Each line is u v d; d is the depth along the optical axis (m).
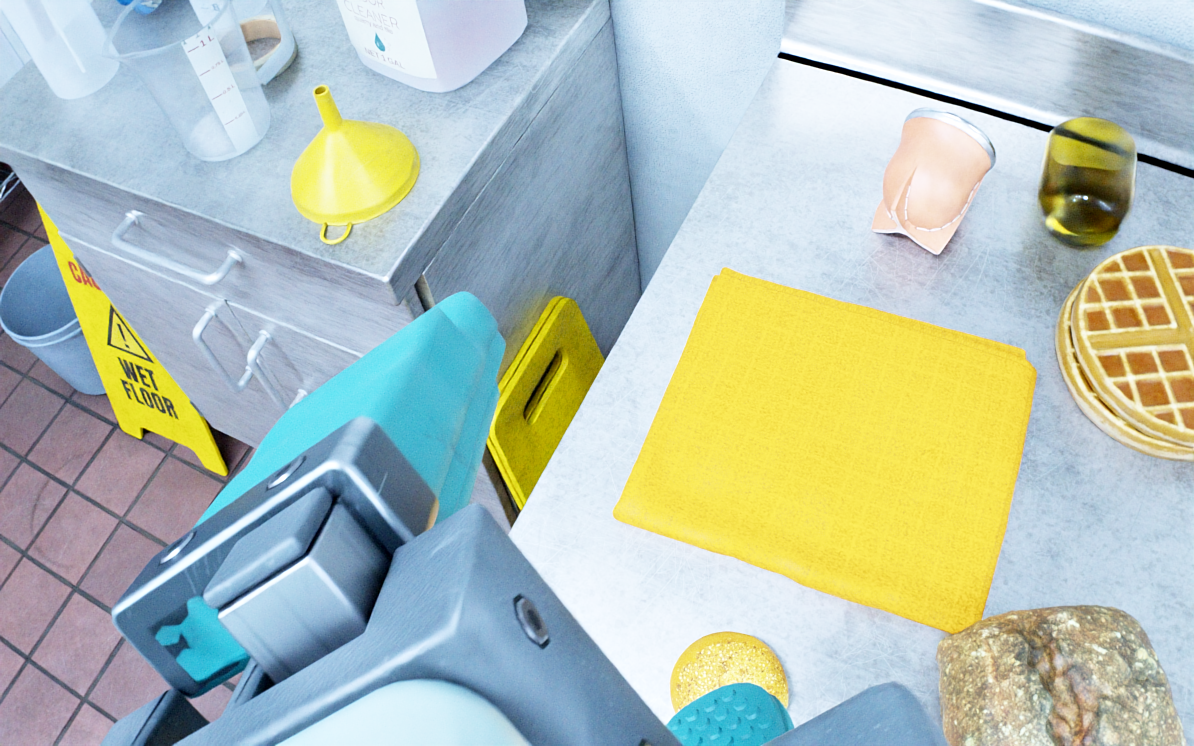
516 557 0.080
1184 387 0.643
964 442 0.661
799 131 0.859
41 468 1.785
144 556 1.660
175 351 1.349
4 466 1.792
